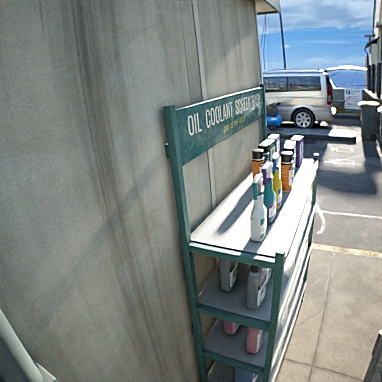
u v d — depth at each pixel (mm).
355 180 4475
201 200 1262
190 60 1070
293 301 1587
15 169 518
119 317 839
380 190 3991
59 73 580
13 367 434
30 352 554
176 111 952
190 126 1043
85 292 711
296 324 2031
